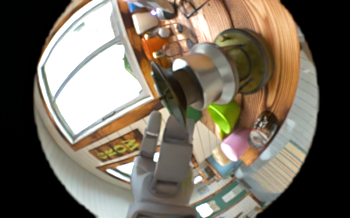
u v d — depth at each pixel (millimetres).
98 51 348
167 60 457
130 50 394
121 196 611
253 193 818
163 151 62
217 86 60
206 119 360
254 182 912
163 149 62
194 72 56
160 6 103
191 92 63
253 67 71
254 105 122
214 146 1123
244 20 63
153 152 120
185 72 65
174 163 59
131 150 593
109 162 569
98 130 435
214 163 1061
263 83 67
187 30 188
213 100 66
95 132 428
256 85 77
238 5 50
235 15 68
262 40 53
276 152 503
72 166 270
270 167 549
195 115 350
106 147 497
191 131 141
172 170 57
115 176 647
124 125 504
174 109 94
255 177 907
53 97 208
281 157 379
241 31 60
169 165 58
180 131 87
